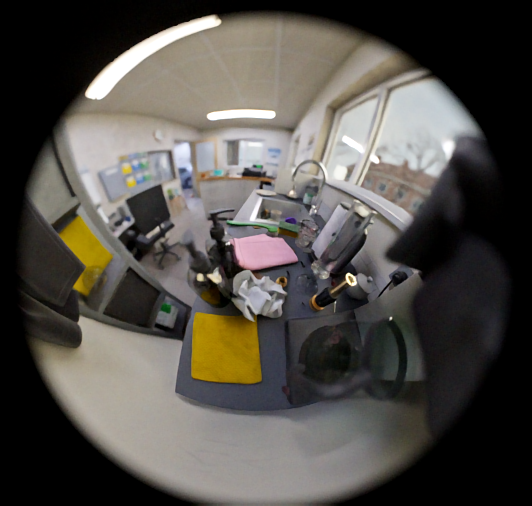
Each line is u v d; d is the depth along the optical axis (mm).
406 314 73
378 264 270
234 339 177
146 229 676
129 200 374
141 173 764
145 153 606
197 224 1942
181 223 1931
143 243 777
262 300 197
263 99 533
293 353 148
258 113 929
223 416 64
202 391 93
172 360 224
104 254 182
